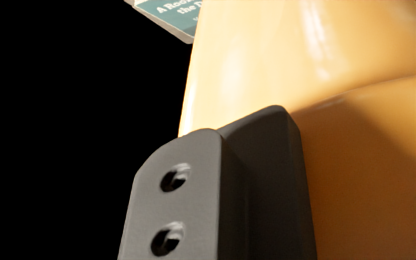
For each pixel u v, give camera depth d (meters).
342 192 0.080
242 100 0.115
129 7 2.136
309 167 0.085
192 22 0.593
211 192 0.069
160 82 2.992
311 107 0.091
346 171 0.081
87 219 8.321
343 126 0.086
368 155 0.081
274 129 0.083
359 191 0.079
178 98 3.259
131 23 2.279
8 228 8.808
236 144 0.086
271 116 0.086
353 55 0.105
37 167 5.492
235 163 0.077
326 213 0.079
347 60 0.105
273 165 0.077
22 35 2.378
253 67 0.119
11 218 5.122
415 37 0.106
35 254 8.760
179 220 0.068
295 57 0.112
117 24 2.287
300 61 0.111
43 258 8.614
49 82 2.995
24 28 2.306
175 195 0.073
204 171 0.073
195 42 0.165
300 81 0.107
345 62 0.104
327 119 0.088
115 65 2.749
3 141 4.400
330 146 0.085
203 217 0.066
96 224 8.161
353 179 0.080
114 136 4.172
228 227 0.066
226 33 0.138
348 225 0.077
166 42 2.471
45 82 2.995
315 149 0.086
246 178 0.078
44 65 2.743
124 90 3.126
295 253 0.062
